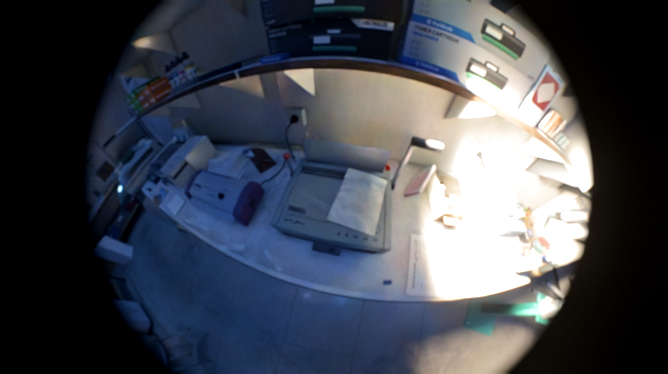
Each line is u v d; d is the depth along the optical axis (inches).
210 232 16.58
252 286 38.03
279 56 8.70
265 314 32.66
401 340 27.66
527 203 23.86
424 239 16.74
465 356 17.98
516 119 6.43
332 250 15.30
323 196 17.46
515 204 15.10
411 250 15.95
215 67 15.50
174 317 22.03
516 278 10.45
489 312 23.54
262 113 23.50
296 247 16.56
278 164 25.41
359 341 28.73
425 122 18.90
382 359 24.10
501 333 18.04
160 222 46.54
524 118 6.23
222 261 41.85
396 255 15.95
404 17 8.65
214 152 25.55
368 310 35.23
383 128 21.92
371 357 24.90
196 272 36.72
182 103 17.32
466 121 16.15
